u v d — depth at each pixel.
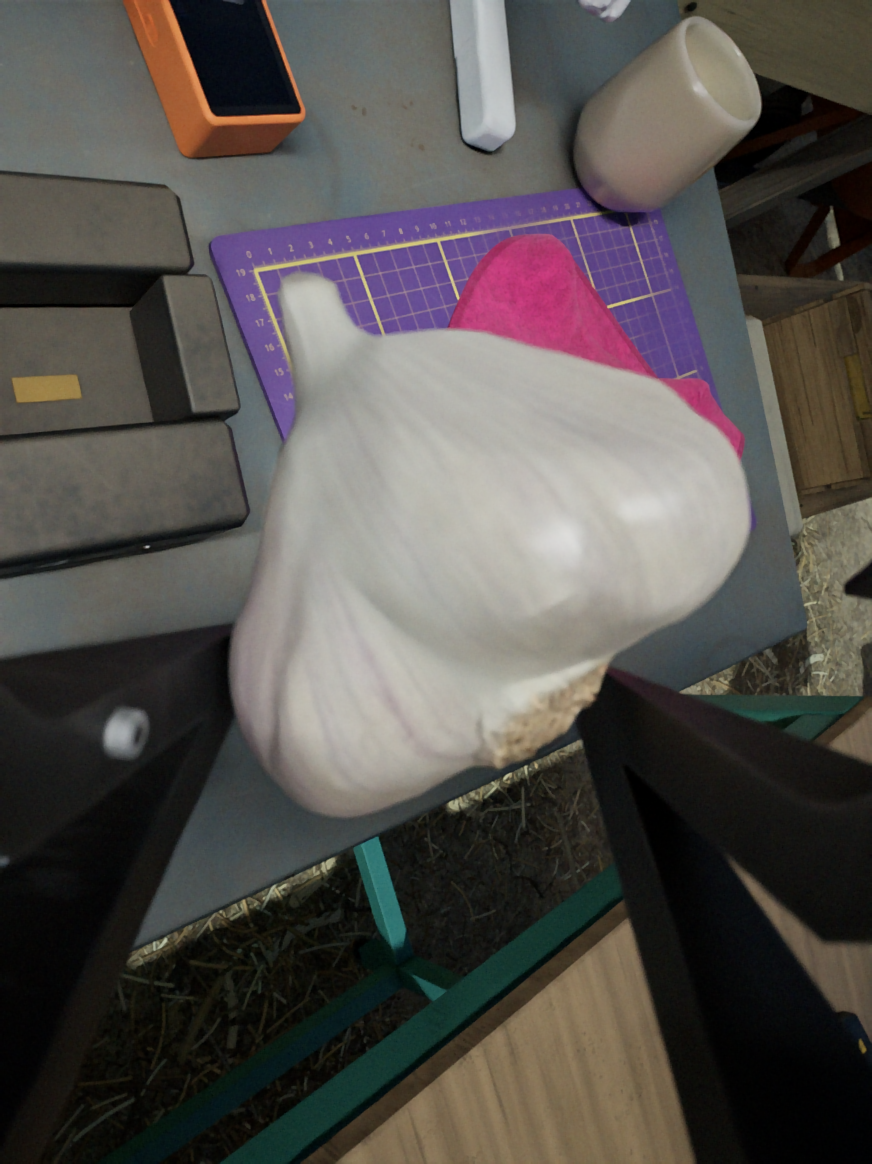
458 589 0.079
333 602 0.087
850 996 0.554
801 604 0.550
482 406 0.085
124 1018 1.160
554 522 0.076
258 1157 0.335
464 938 1.533
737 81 0.415
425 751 0.093
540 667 0.090
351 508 0.084
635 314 0.467
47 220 0.233
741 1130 0.072
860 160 1.061
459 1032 0.380
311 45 0.354
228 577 0.307
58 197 0.235
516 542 0.076
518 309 0.400
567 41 0.461
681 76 0.378
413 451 0.080
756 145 1.817
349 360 0.099
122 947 0.085
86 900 0.082
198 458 0.253
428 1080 0.350
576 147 0.433
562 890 1.695
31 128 0.279
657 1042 0.433
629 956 0.427
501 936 1.586
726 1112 0.074
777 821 0.071
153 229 0.252
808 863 0.066
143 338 0.270
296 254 0.335
